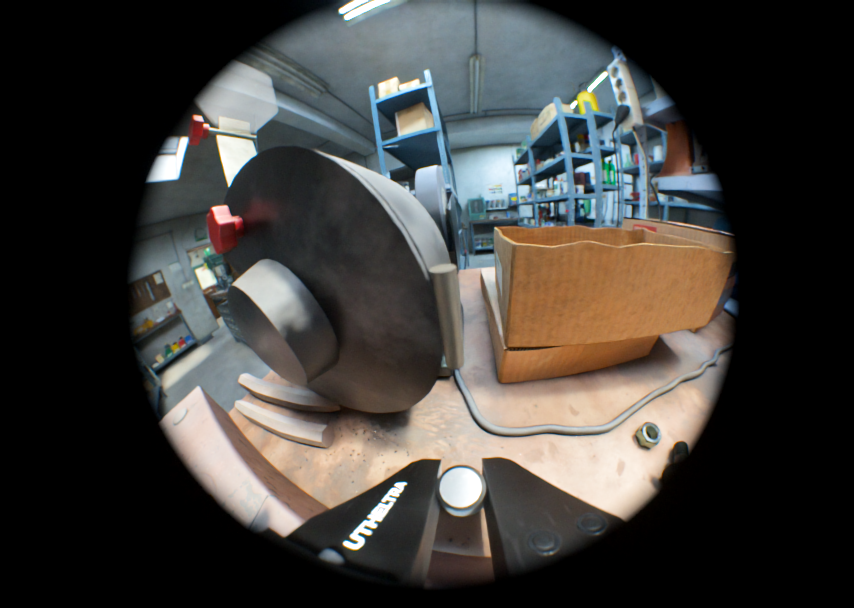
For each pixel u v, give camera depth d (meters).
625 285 0.081
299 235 0.050
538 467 0.068
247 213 0.051
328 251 0.051
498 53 0.728
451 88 1.349
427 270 0.053
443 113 1.946
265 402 0.131
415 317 0.056
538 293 0.104
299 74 0.591
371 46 0.588
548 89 1.135
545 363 0.125
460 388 0.145
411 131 1.044
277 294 0.051
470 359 0.184
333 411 0.133
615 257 0.077
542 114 0.956
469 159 3.578
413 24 0.426
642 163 0.216
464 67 0.975
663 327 0.076
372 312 0.058
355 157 2.776
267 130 1.127
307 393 0.133
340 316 0.063
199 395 0.066
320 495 0.058
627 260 0.074
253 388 0.128
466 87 1.328
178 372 0.872
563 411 0.100
